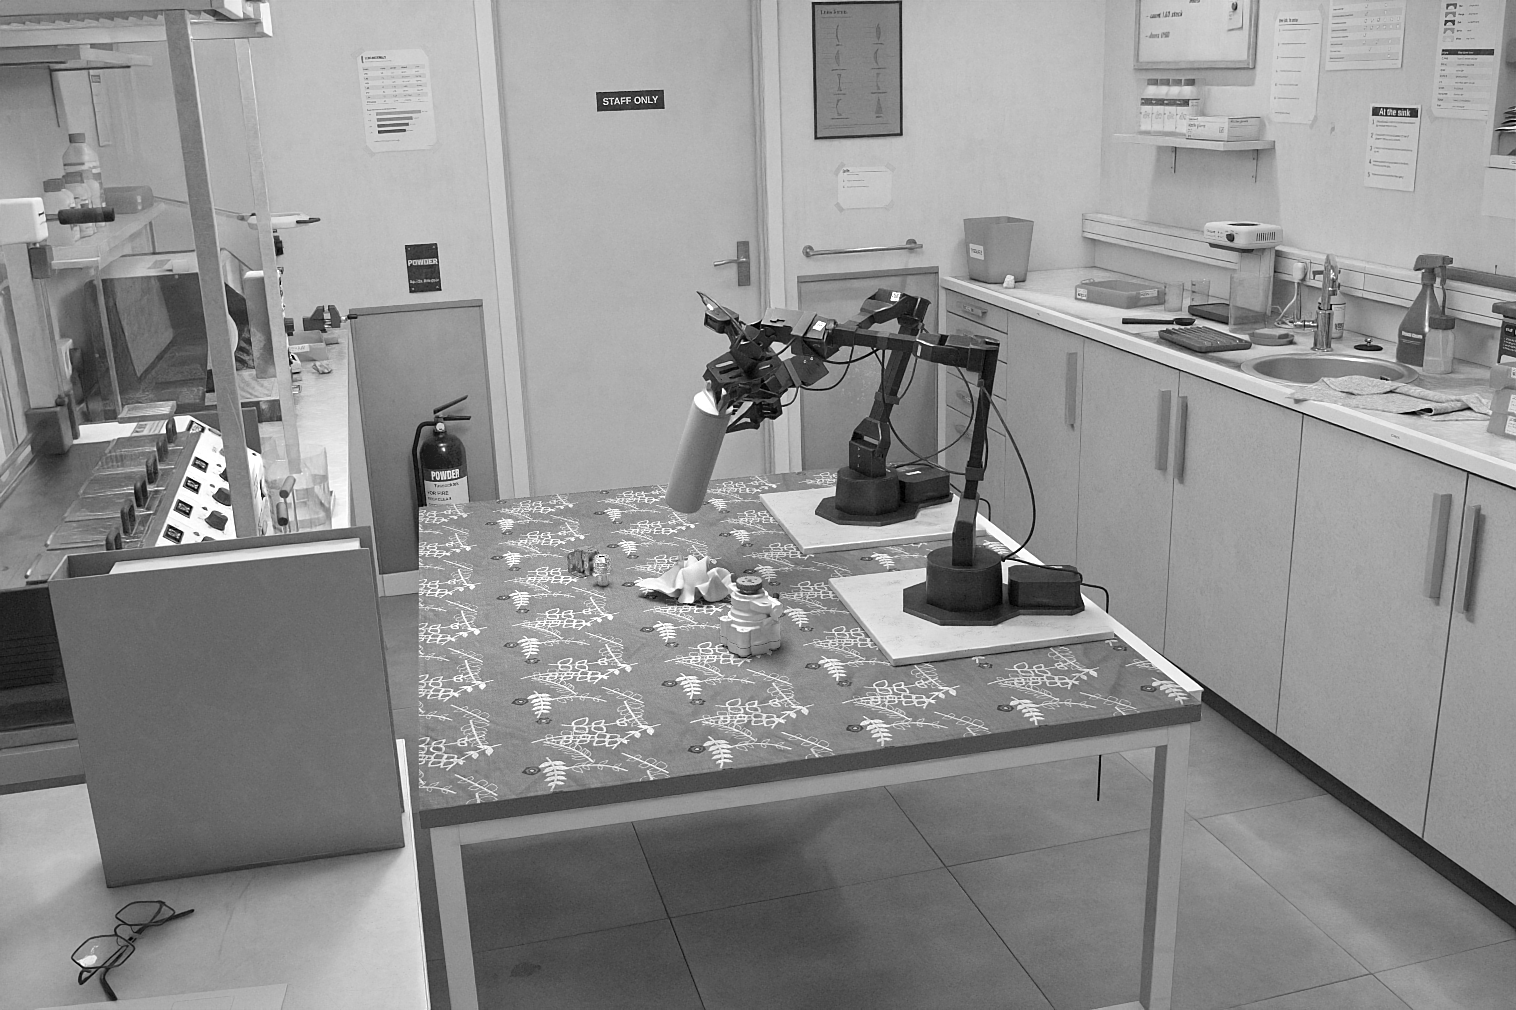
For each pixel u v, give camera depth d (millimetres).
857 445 2861
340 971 1219
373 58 4223
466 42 4282
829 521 2840
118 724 1313
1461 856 2737
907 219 4818
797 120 4622
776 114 4584
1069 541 4226
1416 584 2785
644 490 3144
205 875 1374
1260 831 3092
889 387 2832
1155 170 4615
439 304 4471
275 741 1354
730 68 4575
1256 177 4095
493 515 3002
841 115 4653
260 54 4137
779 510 2920
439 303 4470
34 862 1404
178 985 1205
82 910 1319
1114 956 2679
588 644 2308
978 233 4723
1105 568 4027
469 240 4447
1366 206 3654
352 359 4451
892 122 4706
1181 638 3669
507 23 4354
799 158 4659
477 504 3082
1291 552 3175
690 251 4706
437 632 2378
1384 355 3441
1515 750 2571
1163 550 3709
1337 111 3720
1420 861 2950
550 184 4524
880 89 4664
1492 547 2576
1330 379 3135
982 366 2219
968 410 4850
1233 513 3378
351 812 1392
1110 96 4836
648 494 3114
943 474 2942
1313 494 3073
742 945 2756
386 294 4424
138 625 1292
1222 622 3475
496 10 4334
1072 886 2913
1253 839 3061
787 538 2794
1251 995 2550
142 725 1319
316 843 1393
